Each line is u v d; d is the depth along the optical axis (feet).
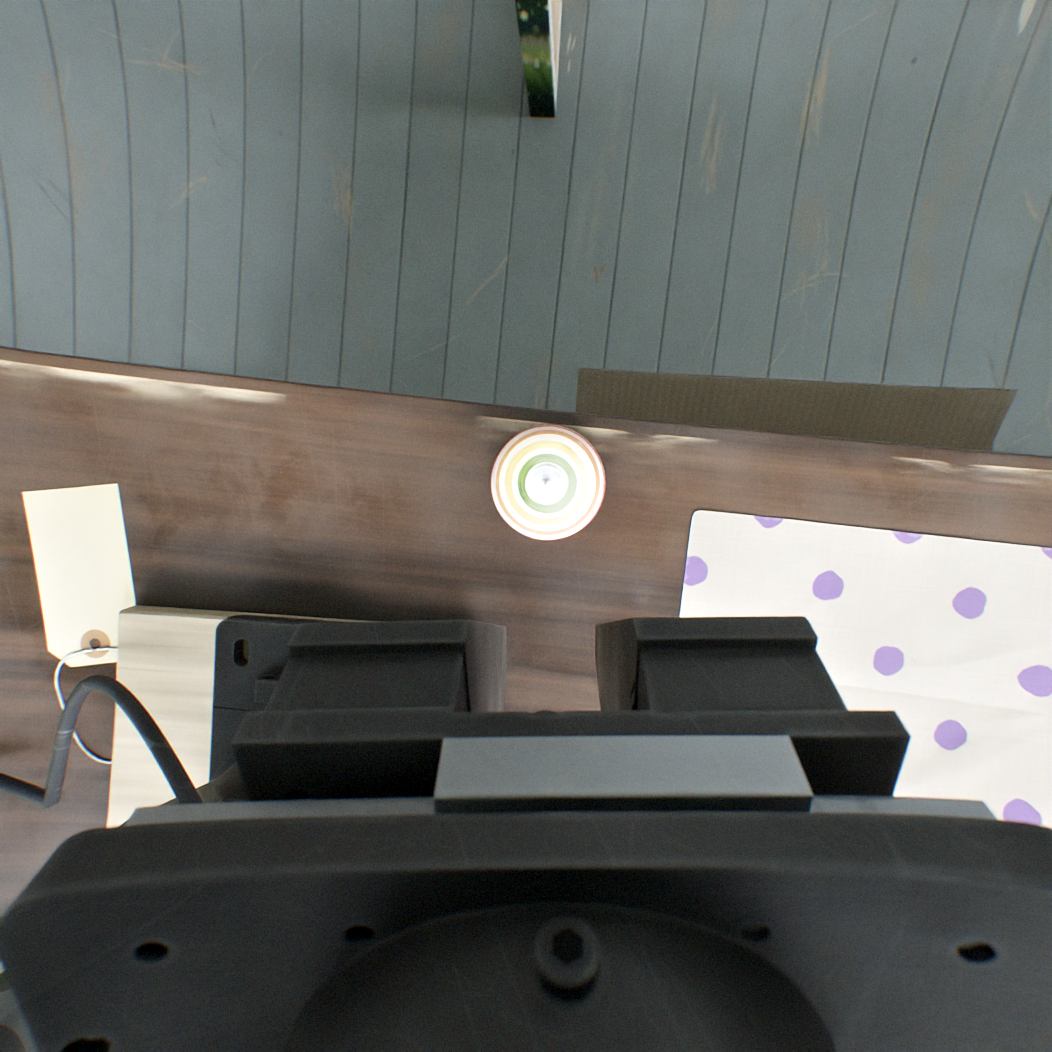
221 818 0.263
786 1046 0.223
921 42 3.372
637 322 3.535
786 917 0.233
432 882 0.226
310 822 0.238
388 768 0.276
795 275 3.473
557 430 0.958
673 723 0.272
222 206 3.614
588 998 0.208
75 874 0.229
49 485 1.250
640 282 3.519
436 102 3.511
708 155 3.454
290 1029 0.264
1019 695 1.176
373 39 3.507
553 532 0.965
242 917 0.234
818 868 0.221
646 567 1.199
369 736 0.270
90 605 1.262
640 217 3.495
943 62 3.373
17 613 1.271
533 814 0.238
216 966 0.246
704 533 1.186
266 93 3.558
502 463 0.961
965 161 3.395
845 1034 0.262
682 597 1.197
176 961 0.243
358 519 1.223
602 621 1.211
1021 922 0.228
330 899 0.230
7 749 1.291
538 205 3.519
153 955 0.244
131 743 1.226
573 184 3.502
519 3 2.682
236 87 3.565
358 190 3.567
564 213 3.515
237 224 3.617
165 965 0.244
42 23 3.600
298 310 3.632
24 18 3.603
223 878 0.224
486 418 1.196
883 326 3.468
